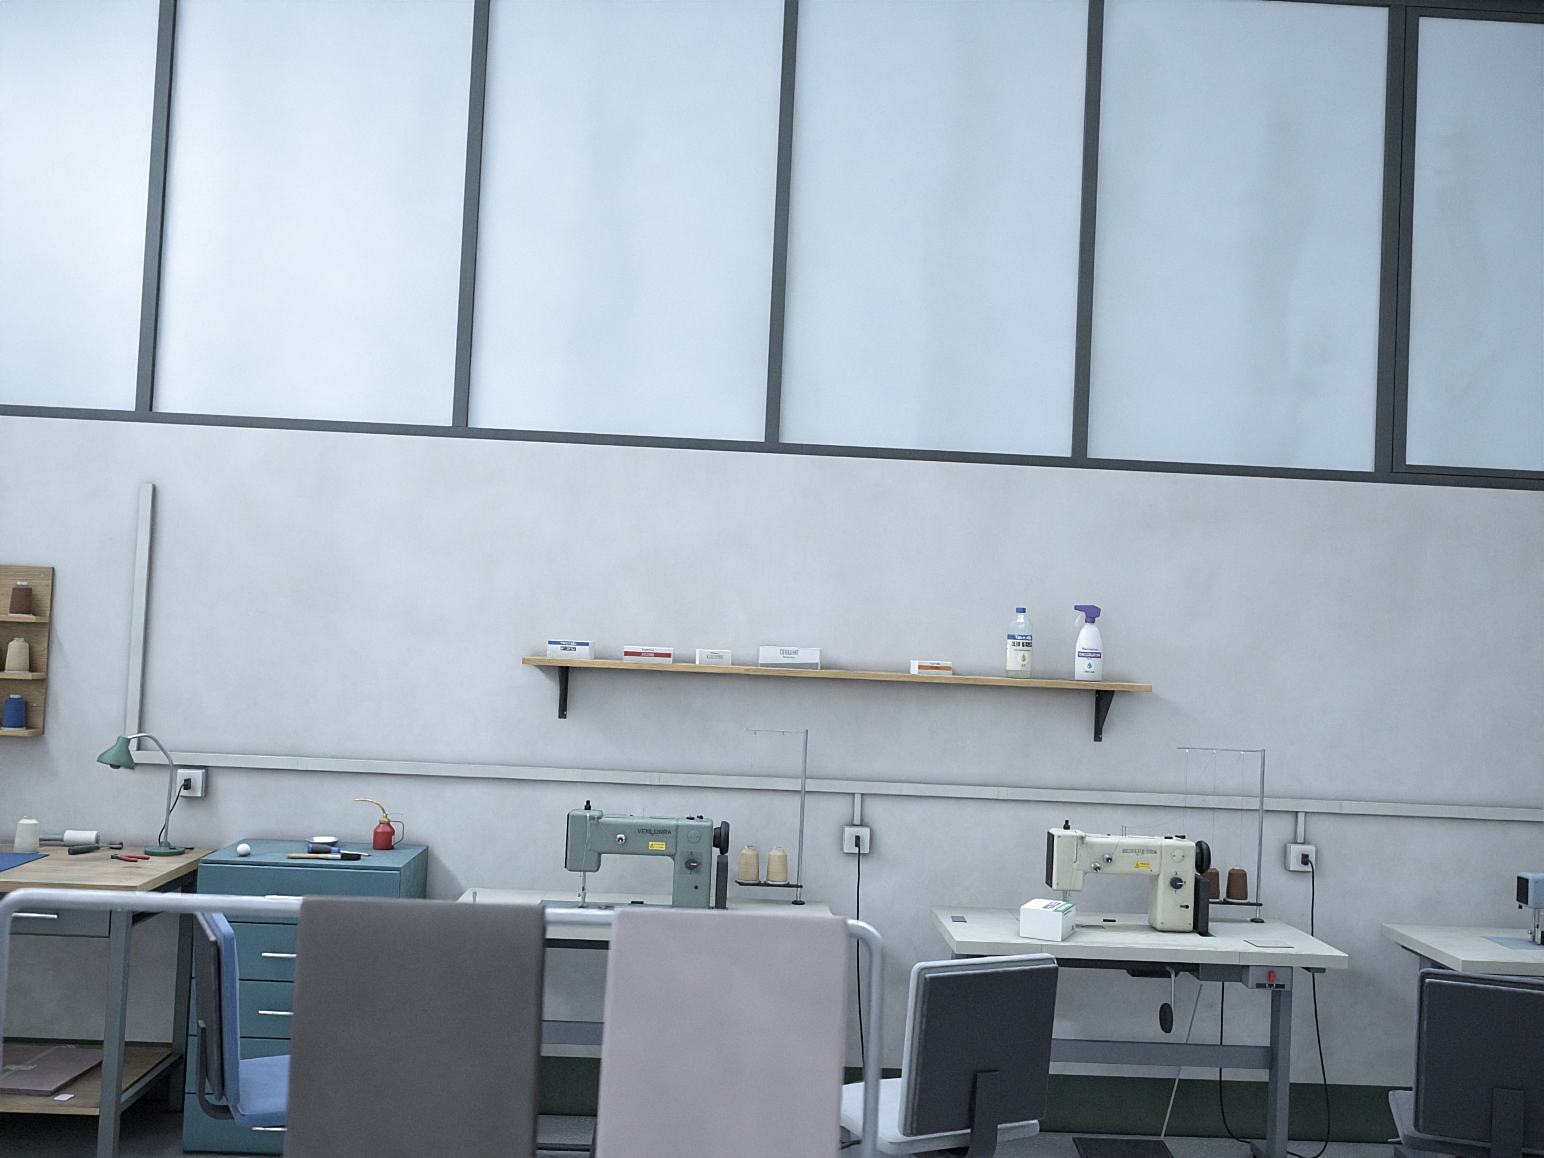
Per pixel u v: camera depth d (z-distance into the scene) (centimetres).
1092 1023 513.5
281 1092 375.0
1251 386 533.9
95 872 450.8
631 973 218.7
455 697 509.9
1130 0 537.2
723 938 219.5
